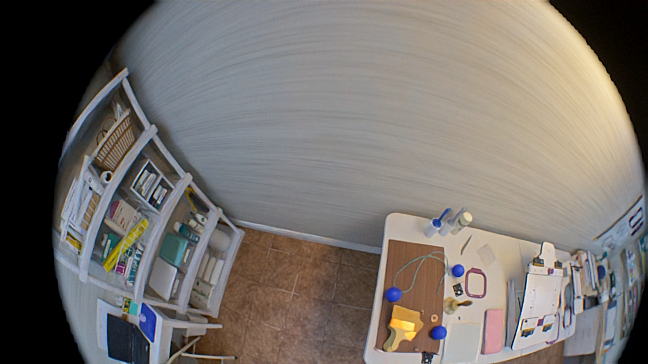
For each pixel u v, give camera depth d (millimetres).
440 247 828
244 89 454
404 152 628
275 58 359
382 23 249
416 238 854
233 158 802
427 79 367
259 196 1114
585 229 551
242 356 1124
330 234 1441
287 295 1406
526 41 121
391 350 589
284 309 1351
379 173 757
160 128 569
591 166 257
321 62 375
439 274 767
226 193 1156
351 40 306
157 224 673
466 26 185
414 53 308
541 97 237
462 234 866
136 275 519
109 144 221
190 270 988
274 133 641
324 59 366
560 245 825
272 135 651
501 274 759
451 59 290
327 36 299
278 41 306
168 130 595
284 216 1311
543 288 551
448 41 246
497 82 287
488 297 708
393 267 784
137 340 434
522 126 360
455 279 759
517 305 668
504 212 757
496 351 551
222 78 398
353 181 836
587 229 539
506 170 541
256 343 1196
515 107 321
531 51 137
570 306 567
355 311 1365
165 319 631
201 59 300
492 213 794
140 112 337
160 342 517
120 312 425
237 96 478
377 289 746
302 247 1605
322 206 1087
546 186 502
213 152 767
